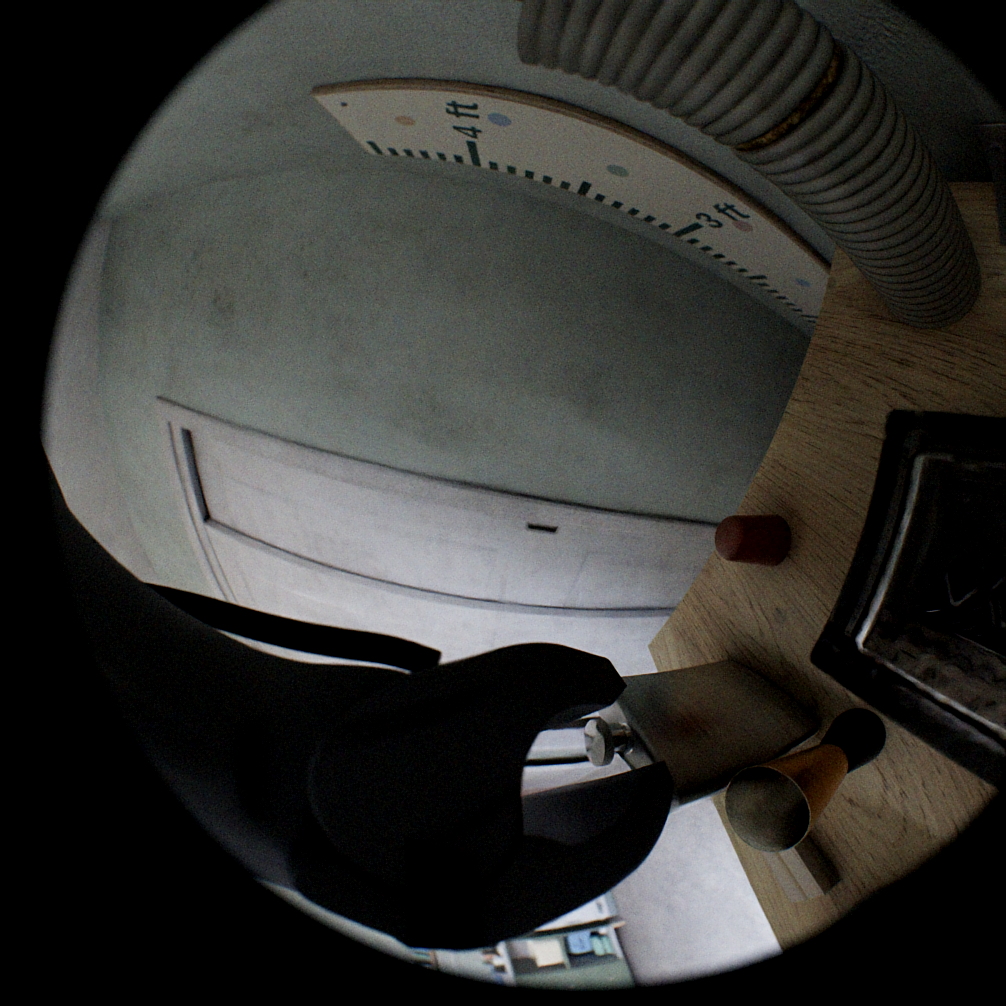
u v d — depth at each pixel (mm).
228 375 371
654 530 705
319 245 349
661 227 378
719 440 661
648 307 519
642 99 60
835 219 74
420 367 481
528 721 57
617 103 157
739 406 638
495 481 592
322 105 117
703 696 132
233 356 362
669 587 916
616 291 498
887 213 55
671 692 137
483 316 472
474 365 500
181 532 429
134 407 253
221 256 270
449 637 775
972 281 55
